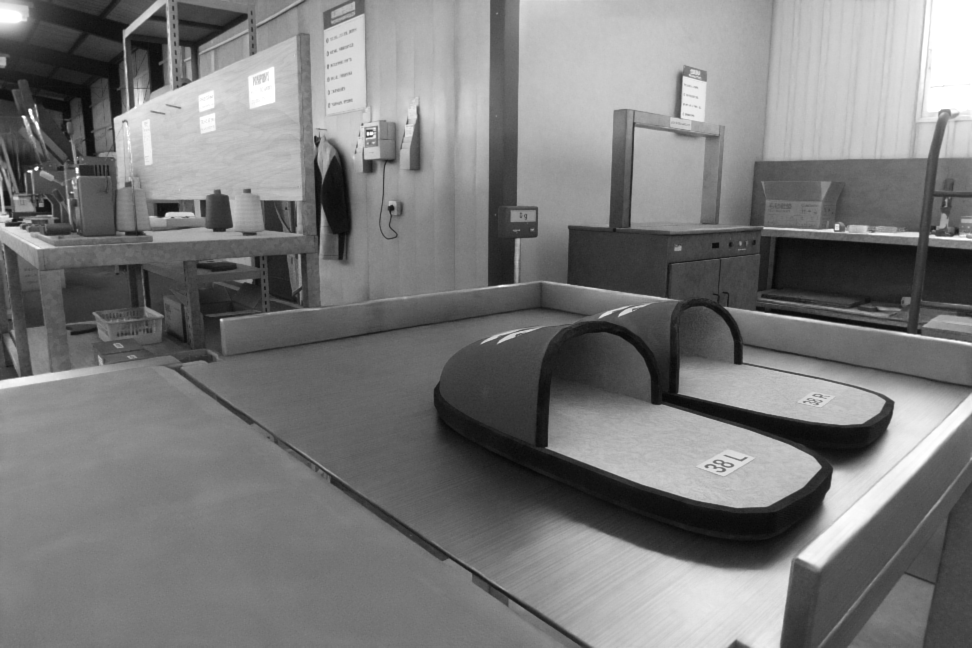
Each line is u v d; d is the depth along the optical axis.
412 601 0.226
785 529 0.282
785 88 4.870
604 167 3.760
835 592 0.210
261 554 0.255
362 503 1.857
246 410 0.445
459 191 3.507
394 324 0.716
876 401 0.424
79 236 1.546
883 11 4.283
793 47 4.767
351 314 0.677
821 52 4.623
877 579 0.250
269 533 0.271
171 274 3.138
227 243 1.664
